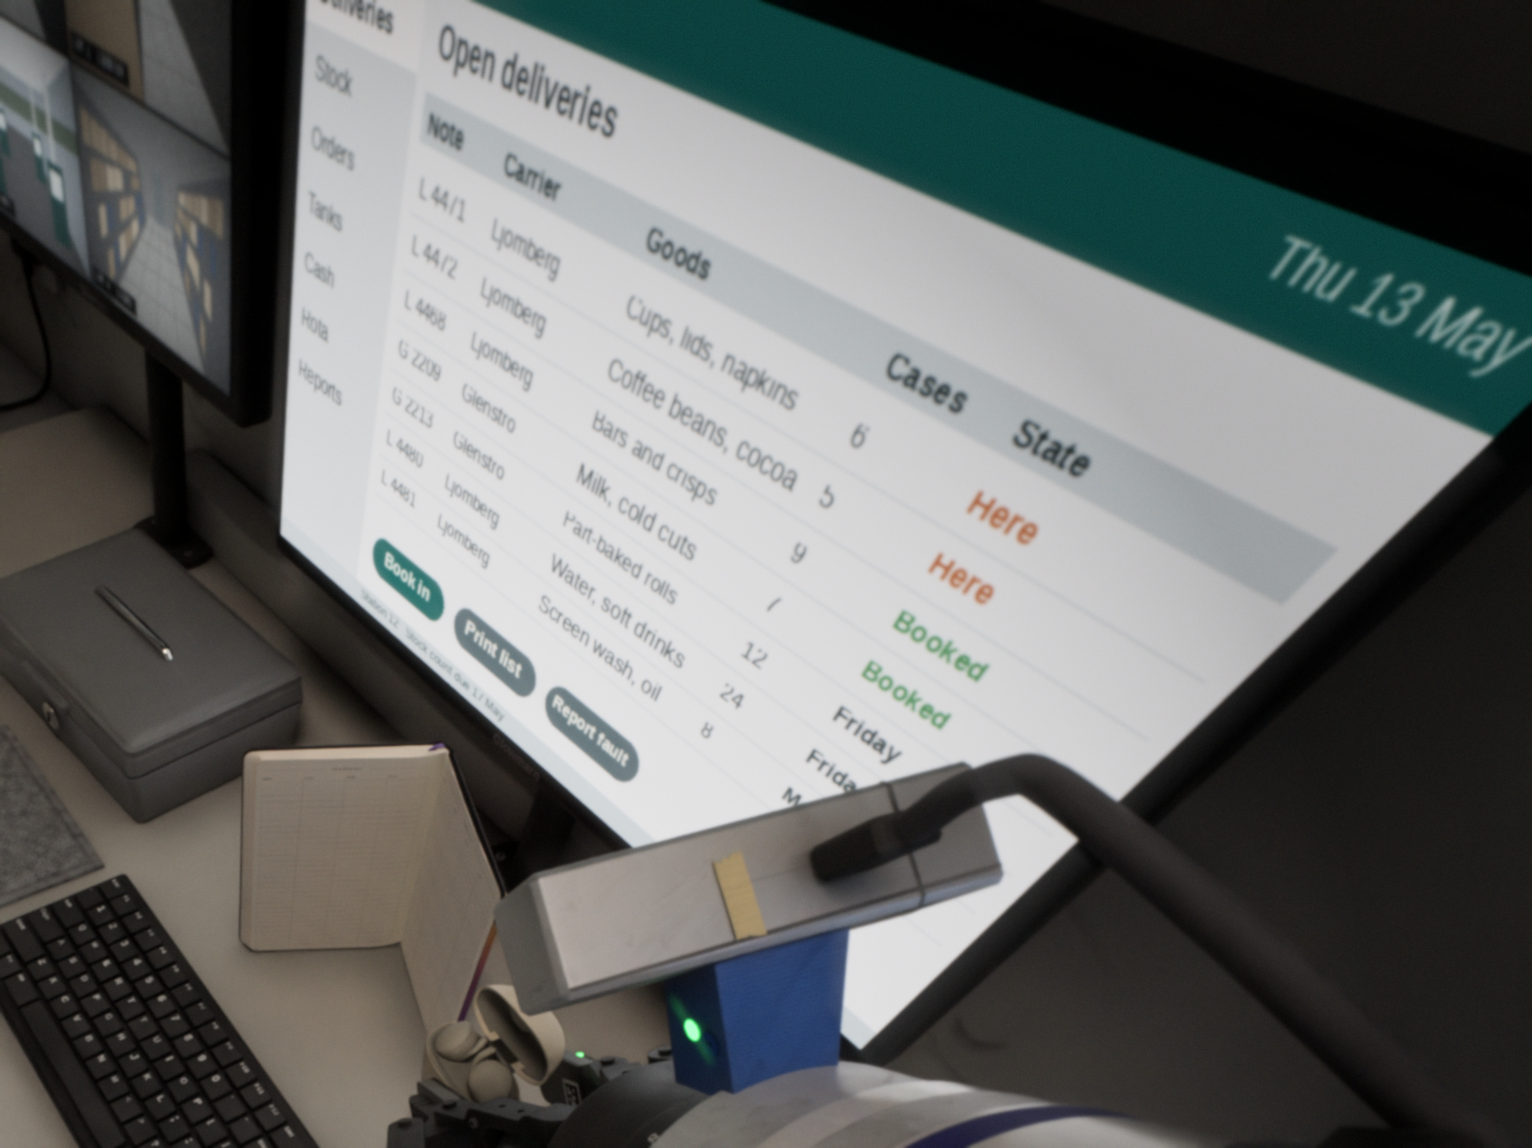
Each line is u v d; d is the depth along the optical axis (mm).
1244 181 263
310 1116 664
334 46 483
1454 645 360
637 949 183
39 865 769
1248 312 273
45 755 836
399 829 629
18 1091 673
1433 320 247
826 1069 195
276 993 714
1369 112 252
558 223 429
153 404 865
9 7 695
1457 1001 403
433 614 615
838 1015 194
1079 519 325
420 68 450
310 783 593
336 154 513
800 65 332
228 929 744
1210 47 344
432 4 431
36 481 1042
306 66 503
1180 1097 508
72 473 1049
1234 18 337
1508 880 375
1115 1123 143
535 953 189
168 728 736
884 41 312
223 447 967
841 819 185
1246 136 260
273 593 915
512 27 407
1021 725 367
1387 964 416
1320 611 289
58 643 780
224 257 625
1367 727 388
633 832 558
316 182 533
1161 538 310
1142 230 283
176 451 897
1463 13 300
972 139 304
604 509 476
